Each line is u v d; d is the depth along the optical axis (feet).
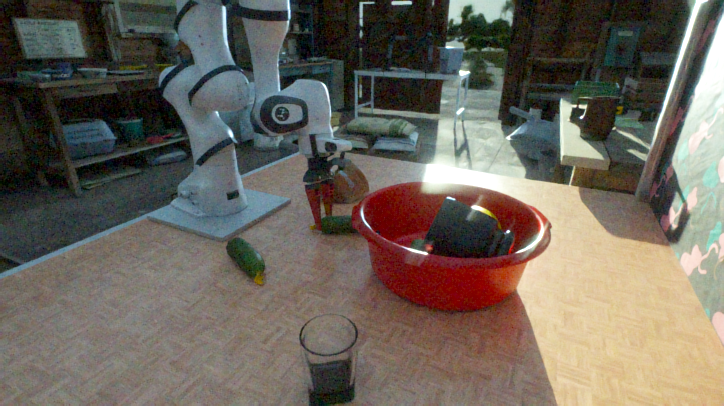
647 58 15.094
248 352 2.005
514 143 13.158
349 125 13.110
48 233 7.966
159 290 2.485
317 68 18.540
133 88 10.586
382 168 4.906
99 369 1.891
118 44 11.847
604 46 16.150
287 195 4.018
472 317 2.282
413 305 2.377
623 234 3.299
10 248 7.389
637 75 15.422
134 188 10.384
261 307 2.341
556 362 1.970
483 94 29.776
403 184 3.068
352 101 22.127
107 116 12.216
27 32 9.758
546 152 11.376
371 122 13.064
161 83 3.124
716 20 3.144
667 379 1.882
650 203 3.885
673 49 15.500
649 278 2.687
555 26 16.909
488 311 2.334
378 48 20.783
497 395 1.782
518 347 2.063
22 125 9.717
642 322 2.262
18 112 9.596
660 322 2.265
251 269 2.562
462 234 2.180
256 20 2.687
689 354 2.035
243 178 4.486
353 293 2.481
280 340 2.087
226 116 13.459
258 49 2.943
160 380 1.835
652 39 15.663
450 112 22.091
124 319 2.227
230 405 1.715
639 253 3.005
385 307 2.356
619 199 4.037
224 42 3.047
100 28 11.527
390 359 1.973
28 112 10.344
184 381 1.831
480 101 26.287
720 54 2.923
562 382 1.855
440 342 2.089
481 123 19.244
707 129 2.874
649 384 1.852
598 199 4.029
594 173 4.963
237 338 2.097
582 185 5.031
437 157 13.533
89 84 9.566
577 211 3.736
